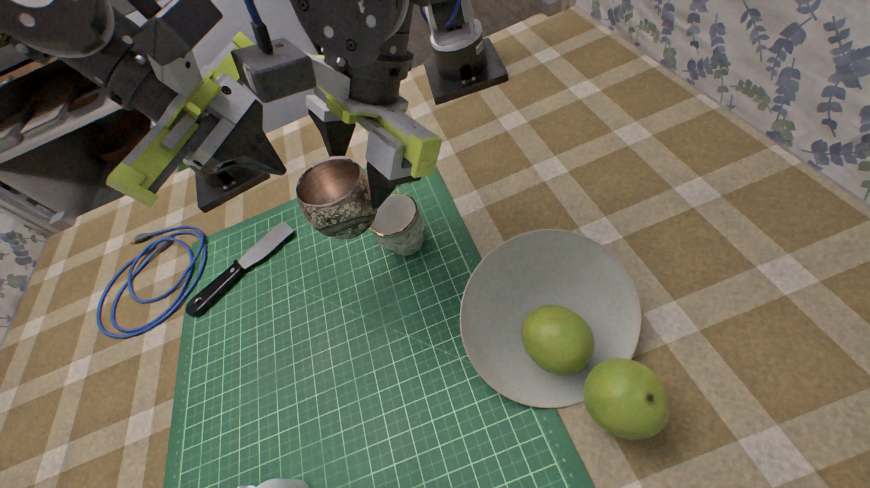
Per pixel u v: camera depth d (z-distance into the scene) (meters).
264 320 0.523
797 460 0.307
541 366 0.359
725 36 0.477
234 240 0.632
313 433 0.419
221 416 0.459
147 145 0.291
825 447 0.307
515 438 0.365
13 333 0.652
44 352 0.606
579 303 0.399
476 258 0.489
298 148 0.737
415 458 0.378
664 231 0.446
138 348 0.559
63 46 0.227
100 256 0.710
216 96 0.323
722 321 0.377
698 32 0.512
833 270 0.376
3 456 0.514
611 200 0.488
